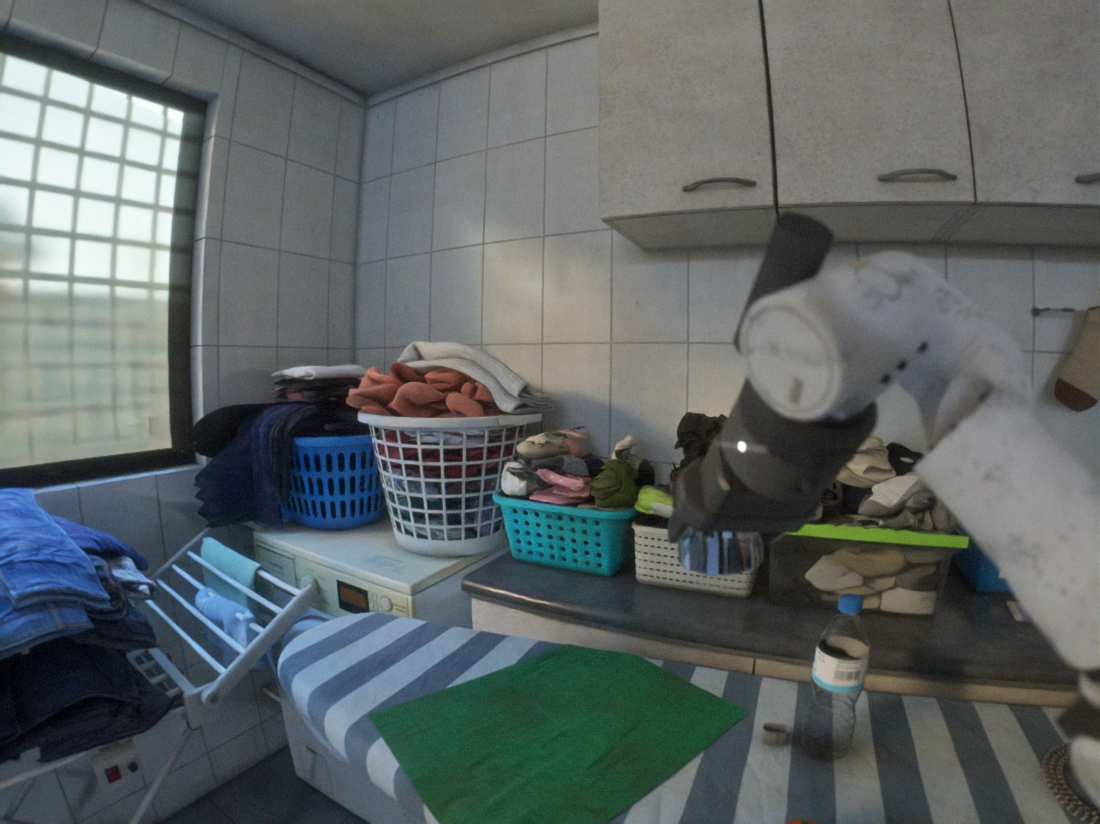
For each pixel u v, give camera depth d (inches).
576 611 32.51
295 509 51.73
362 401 44.10
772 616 29.97
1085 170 23.75
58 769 32.42
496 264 57.91
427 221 62.03
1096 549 6.16
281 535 48.03
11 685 20.24
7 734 18.23
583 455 44.59
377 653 28.94
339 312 66.14
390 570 41.32
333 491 54.32
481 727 22.66
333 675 26.07
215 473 46.64
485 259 58.52
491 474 48.59
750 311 9.75
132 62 37.20
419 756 20.24
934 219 32.09
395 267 64.79
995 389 7.76
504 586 35.35
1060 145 24.30
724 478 14.00
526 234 55.96
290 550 45.52
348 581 41.75
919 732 20.07
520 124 55.36
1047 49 23.68
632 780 19.14
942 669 22.78
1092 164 23.48
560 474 39.20
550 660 29.20
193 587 47.74
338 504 50.16
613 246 51.67
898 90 28.71
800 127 32.03
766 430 11.66
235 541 52.86
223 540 51.43
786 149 32.64
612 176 38.52
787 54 31.73
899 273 9.56
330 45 51.55
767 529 15.51
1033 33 23.92
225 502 47.59
